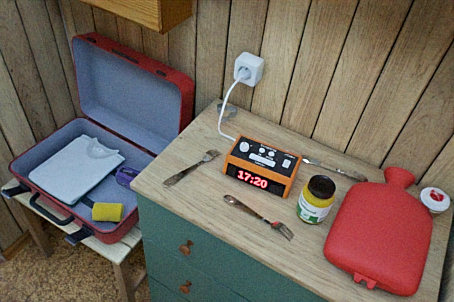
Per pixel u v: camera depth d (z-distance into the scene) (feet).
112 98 4.484
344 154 3.375
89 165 4.300
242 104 3.673
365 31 2.656
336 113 3.189
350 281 2.558
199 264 3.251
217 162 3.175
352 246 2.531
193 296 3.782
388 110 2.935
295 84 3.220
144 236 3.524
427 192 2.973
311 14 2.779
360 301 2.470
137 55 3.806
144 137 4.379
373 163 3.314
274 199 2.964
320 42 2.876
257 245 2.676
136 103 4.303
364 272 2.459
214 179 3.047
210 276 3.318
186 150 3.237
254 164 2.924
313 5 2.731
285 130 3.523
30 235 5.304
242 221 2.800
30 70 4.178
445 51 2.480
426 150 2.979
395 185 2.960
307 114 3.349
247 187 3.021
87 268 5.169
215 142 3.334
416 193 3.141
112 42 3.931
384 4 2.487
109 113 4.606
